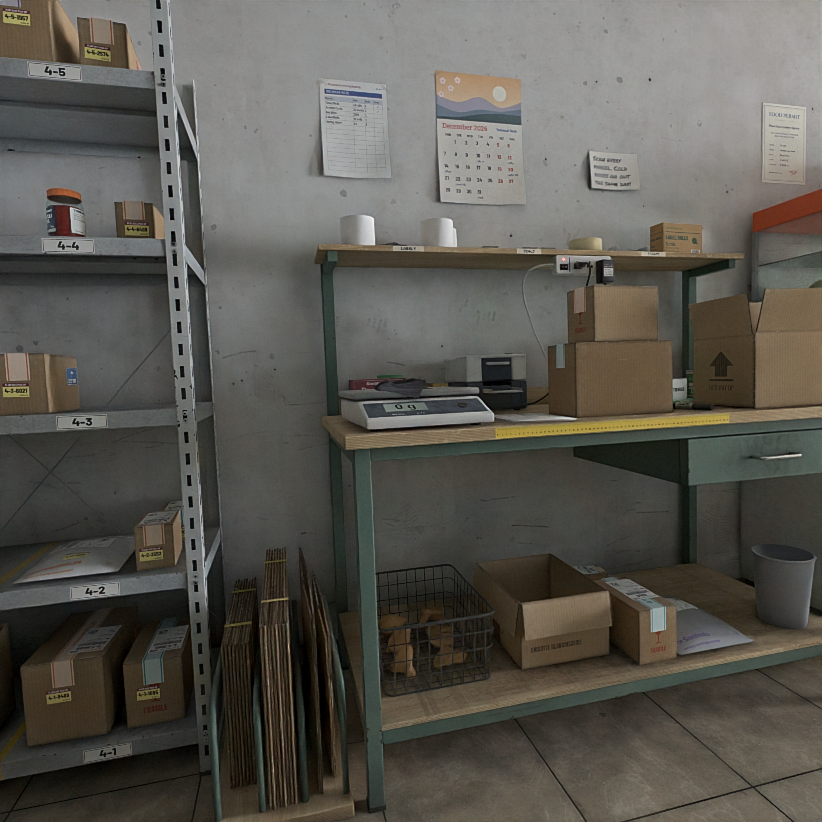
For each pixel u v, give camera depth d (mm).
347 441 1052
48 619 1537
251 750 1194
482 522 1847
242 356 1625
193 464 1221
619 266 1824
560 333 1879
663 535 2030
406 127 1707
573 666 1335
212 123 1569
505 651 1419
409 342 1749
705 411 1315
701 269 1878
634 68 1891
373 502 1749
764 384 1336
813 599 1822
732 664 1354
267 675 1102
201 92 1557
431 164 1734
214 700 1112
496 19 1759
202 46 1551
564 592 1592
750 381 1341
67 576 1201
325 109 1643
